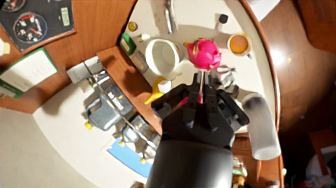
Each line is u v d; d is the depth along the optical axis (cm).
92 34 24.8
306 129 48.7
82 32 19.9
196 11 18.7
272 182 28.3
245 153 29.3
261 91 22.0
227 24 17.2
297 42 28.6
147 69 44.4
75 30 15.1
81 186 20.8
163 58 35.4
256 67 19.4
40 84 15.5
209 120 7.7
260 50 16.1
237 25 15.9
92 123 31.6
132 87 44.3
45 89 19.5
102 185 33.3
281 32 35.5
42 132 18.7
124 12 26.5
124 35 34.3
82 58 30.8
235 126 8.3
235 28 16.7
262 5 32.0
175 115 9.3
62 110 30.2
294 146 71.1
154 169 5.2
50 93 23.9
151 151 50.2
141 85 48.2
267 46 13.4
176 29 24.3
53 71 18.4
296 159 64.7
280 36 38.2
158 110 10.7
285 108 66.7
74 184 18.1
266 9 32.1
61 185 11.7
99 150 40.1
